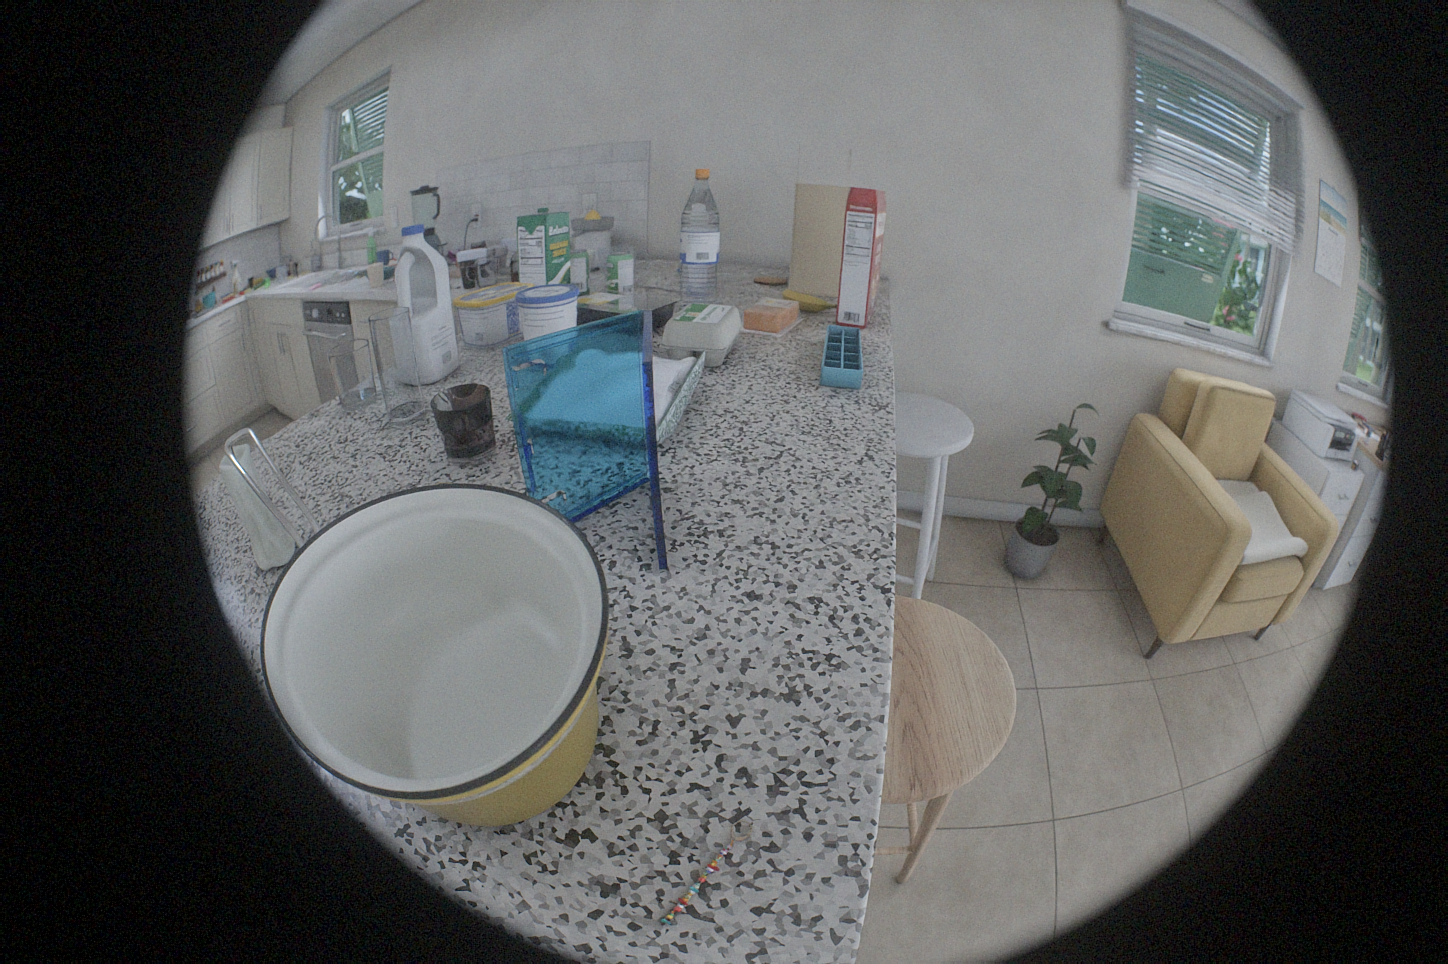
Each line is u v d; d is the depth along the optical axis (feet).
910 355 5.792
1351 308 3.765
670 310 3.218
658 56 4.914
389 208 6.352
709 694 0.876
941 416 4.234
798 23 4.532
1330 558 3.600
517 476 1.517
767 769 0.722
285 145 6.007
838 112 4.889
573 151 5.528
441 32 4.985
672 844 0.551
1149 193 4.326
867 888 0.486
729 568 1.244
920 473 6.343
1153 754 2.681
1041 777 2.821
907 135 4.851
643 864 0.502
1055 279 5.101
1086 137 4.387
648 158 5.429
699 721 0.811
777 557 1.298
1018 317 5.362
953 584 5.219
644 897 0.438
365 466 1.398
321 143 6.129
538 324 2.272
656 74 5.011
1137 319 5.252
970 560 5.603
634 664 0.923
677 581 1.180
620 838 0.542
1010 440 5.938
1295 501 3.335
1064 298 5.156
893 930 1.703
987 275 5.263
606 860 0.493
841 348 2.818
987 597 4.998
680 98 5.096
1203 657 3.582
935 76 4.519
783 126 5.055
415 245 1.930
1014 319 5.381
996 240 5.093
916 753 1.456
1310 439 3.876
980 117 4.601
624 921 0.382
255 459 1.215
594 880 0.448
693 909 0.432
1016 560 5.224
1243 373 4.835
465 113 5.514
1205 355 4.924
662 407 1.797
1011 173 4.769
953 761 1.405
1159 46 3.774
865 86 4.716
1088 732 3.149
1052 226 4.885
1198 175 4.060
